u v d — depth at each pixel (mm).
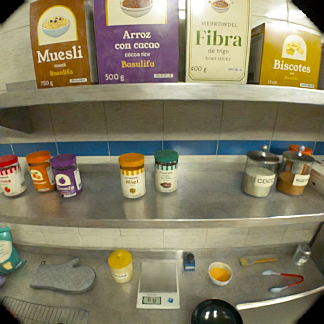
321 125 623
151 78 424
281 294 675
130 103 607
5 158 517
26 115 596
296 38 362
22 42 523
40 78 428
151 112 618
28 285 720
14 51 533
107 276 793
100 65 409
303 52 374
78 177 537
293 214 447
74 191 529
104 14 365
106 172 694
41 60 410
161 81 428
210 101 601
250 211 469
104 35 383
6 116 504
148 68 415
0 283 675
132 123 634
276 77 400
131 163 478
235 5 357
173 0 357
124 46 394
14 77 569
